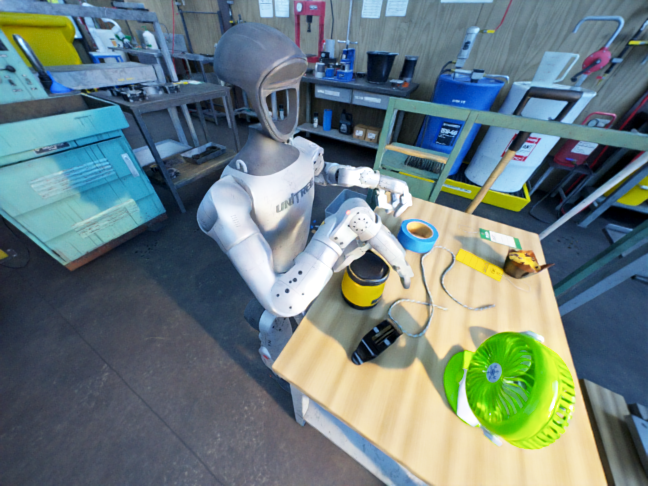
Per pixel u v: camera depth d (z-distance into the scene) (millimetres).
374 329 450
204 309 1382
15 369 1114
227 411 1024
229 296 1455
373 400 400
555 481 339
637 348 1326
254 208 395
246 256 336
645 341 1359
